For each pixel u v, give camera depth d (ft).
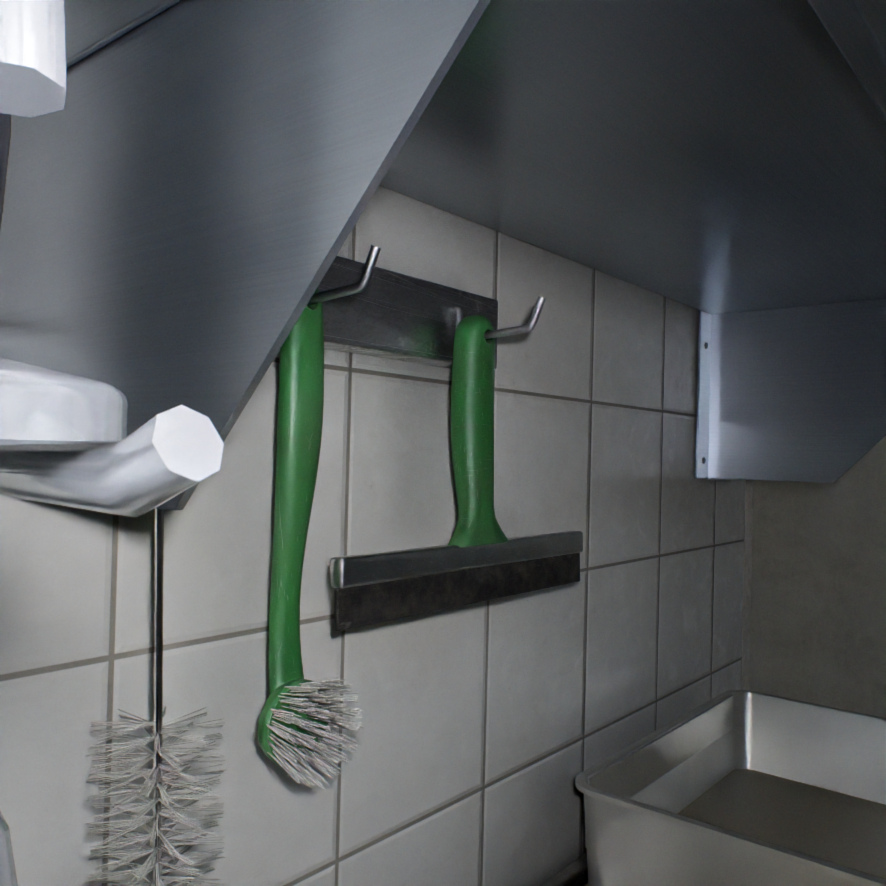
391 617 1.491
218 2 0.803
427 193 1.731
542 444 2.198
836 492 6.155
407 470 1.780
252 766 1.467
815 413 2.819
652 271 2.395
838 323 2.780
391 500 1.741
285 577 1.352
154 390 0.858
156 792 1.132
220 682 1.412
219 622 1.409
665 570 2.812
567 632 2.311
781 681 6.372
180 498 0.822
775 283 2.513
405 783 1.786
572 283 2.310
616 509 2.530
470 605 1.960
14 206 1.088
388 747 1.743
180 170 0.838
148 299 0.870
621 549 2.559
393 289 1.619
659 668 2.784
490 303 1.870
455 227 1.899
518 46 1.100
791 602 6.340
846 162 1.492
